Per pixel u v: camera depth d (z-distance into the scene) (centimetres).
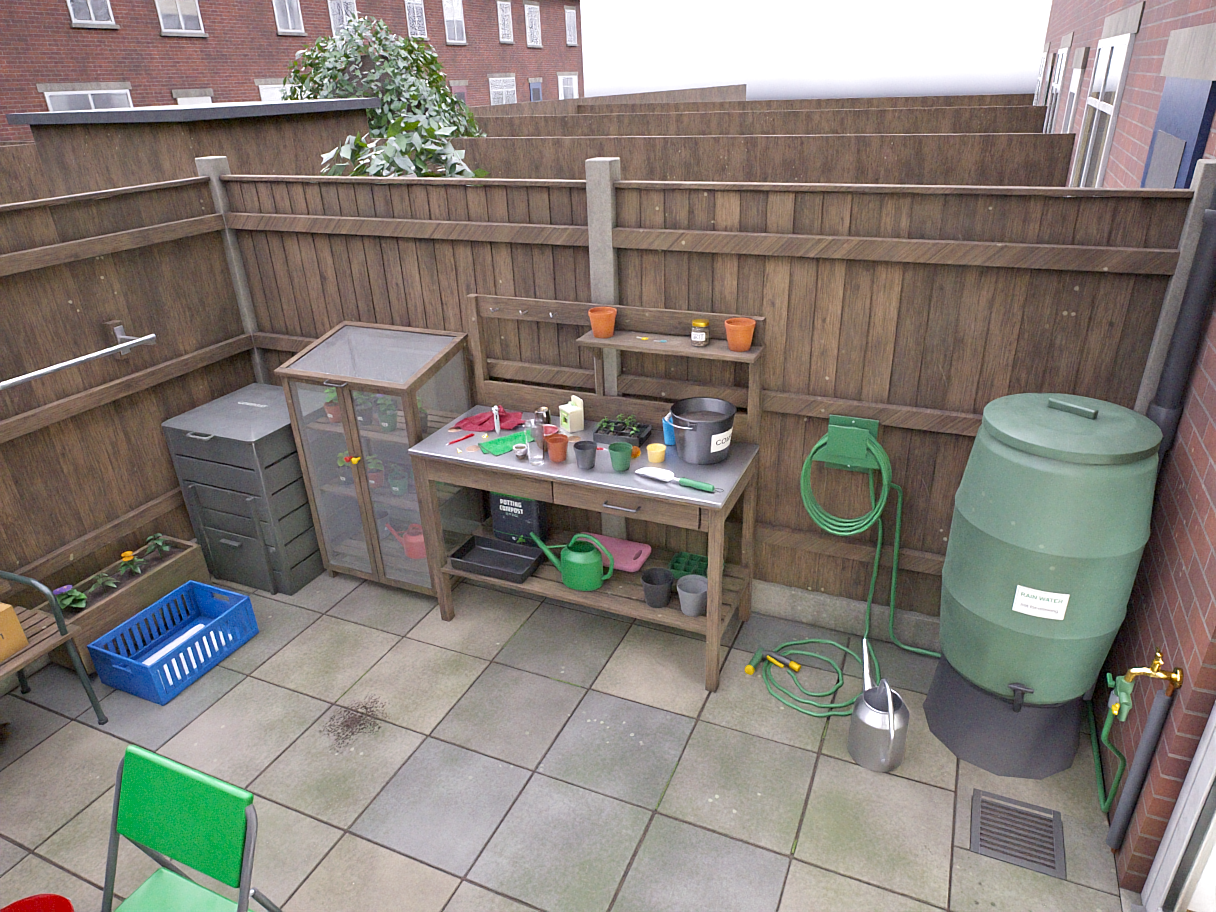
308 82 1041.1
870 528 319.1
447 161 456.4
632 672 322.8
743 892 234.6
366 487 352.8
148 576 345.5
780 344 302.9
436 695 314.7
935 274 271.0
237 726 303.2
